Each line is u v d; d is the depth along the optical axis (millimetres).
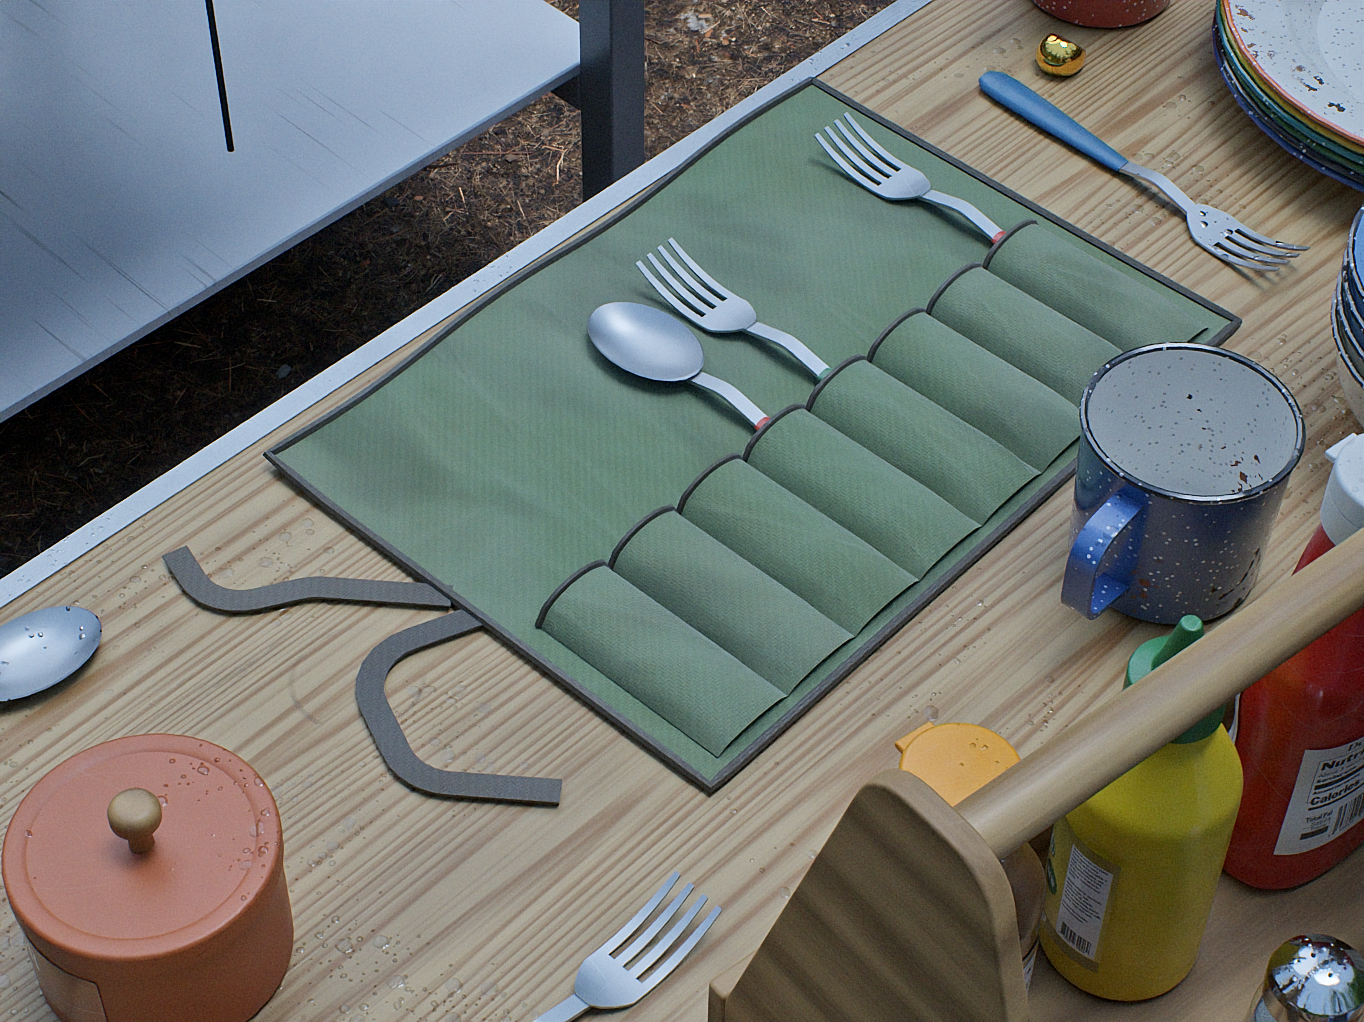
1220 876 966
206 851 901
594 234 1209
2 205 1930
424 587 1063
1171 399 1071
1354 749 904
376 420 1128
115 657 1042
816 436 1107
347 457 1112
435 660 1042
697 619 1048
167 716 1022
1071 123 1263
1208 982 935
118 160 1966
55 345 1831
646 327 1163
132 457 2082
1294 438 1025
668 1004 937
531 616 1054
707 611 1046
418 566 1068
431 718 1023
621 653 1029
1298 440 1016
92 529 1086
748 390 1143
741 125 1257
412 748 1013
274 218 1923
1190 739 836
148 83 2028
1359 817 948
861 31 1319
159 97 2017
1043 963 940
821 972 778
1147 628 1058
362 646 1047
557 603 1046
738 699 1015
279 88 2026
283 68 2042
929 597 1062
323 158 1970
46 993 920
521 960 949
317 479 1102
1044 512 1100
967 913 685
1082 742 714
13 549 2014
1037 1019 924
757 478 1092
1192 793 849
